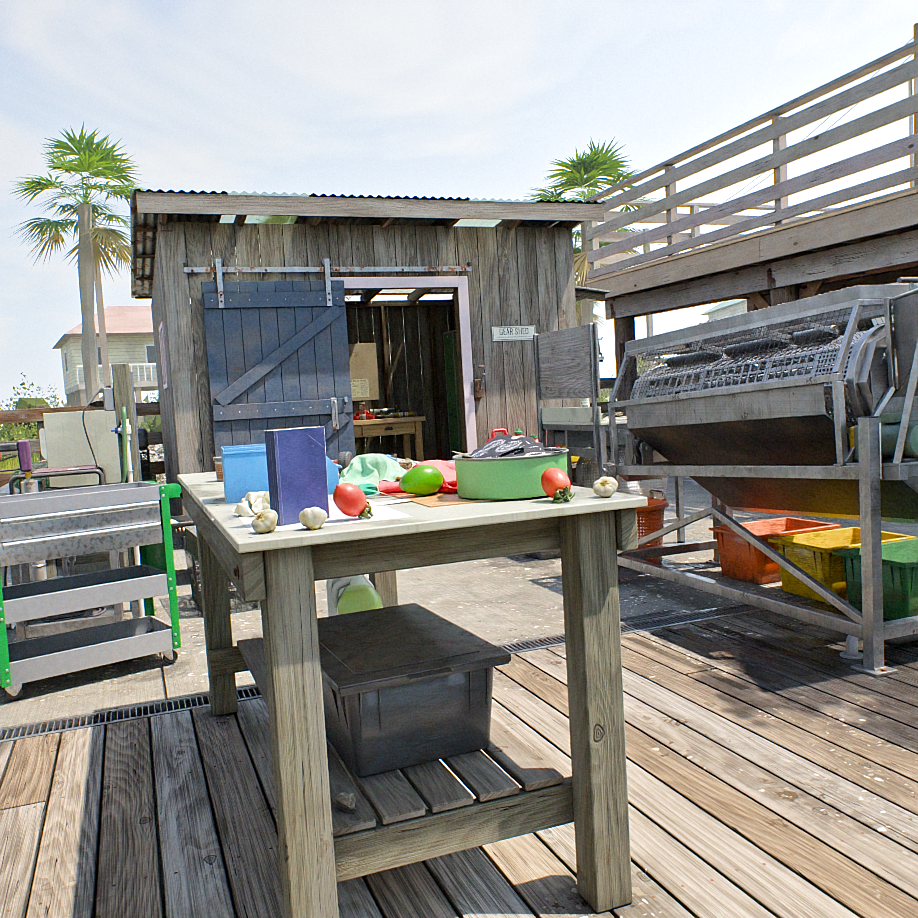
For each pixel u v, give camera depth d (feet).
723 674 10.581
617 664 5.852
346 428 23.846
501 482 5.872
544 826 6.051
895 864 6.293
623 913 5.899
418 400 34.594
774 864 6.385
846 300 11.070
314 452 5.457
